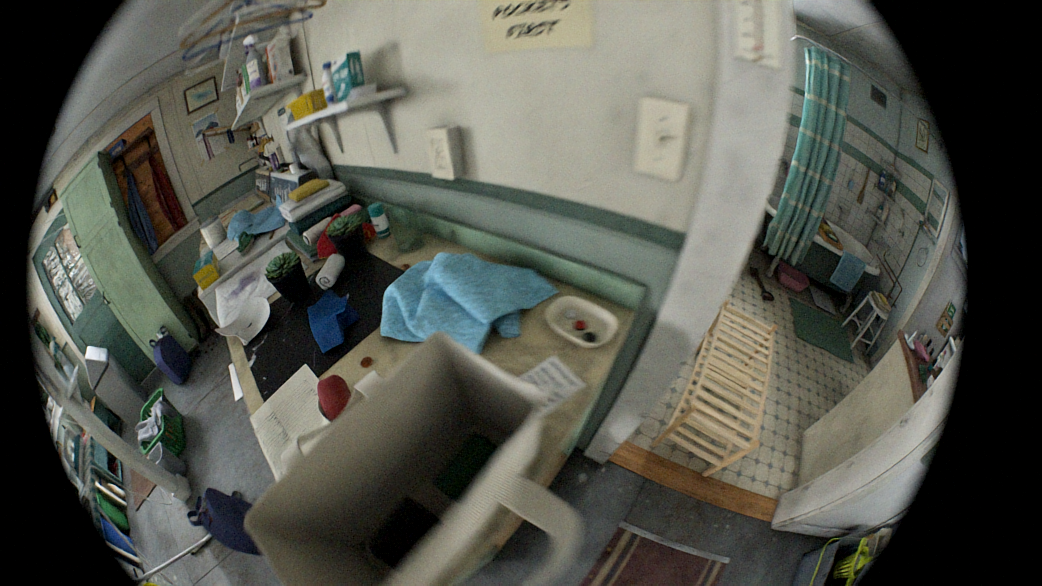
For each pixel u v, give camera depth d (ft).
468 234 2.265
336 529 0.660
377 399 0.731
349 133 2.589
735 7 0.432
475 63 1.369
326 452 0.602
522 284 1.859
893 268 2.175
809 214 3.735
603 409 2.636
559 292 1.877
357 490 0.662
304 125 2.345
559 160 1.482
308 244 2.553
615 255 1.615
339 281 2.178
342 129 2.630
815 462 1.849
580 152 1.376
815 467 1.782
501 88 1.395
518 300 1.710
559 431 1.174
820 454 1.829
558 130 1.372
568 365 1.445
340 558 0.582
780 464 2.430
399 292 1.765
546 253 1.889
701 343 4.393
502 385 0.815
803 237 4.031
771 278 5.731
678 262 1.367
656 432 3.565
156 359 3.586
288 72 2.297
